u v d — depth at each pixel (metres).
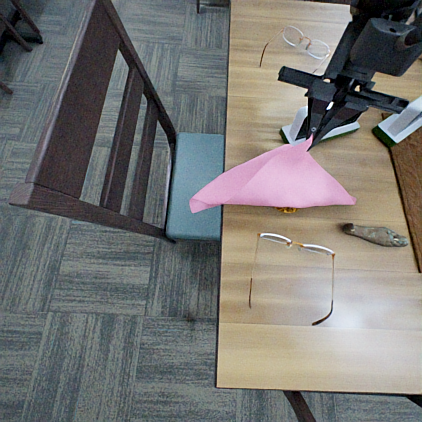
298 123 0.322
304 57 0.437
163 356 0.890
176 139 0.690
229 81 0.408
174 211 0.608
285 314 0.286
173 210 0.608
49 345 0.882
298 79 0.246
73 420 0.812
